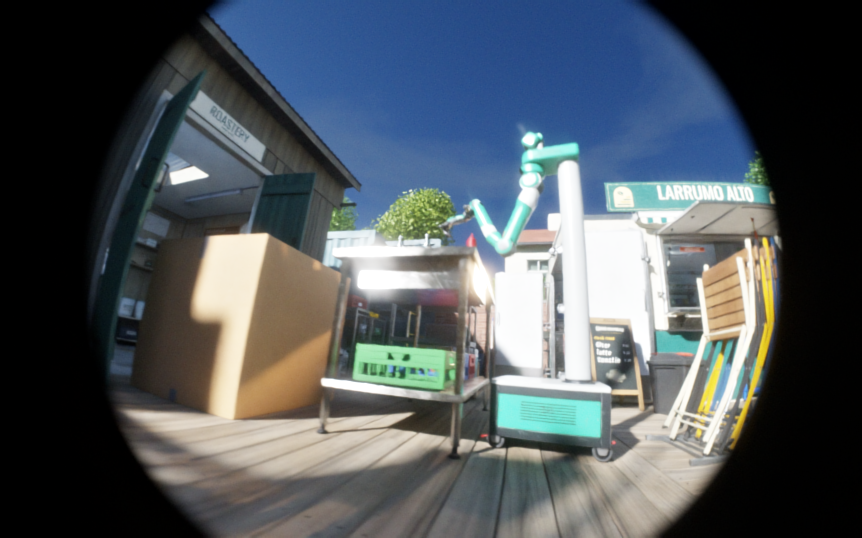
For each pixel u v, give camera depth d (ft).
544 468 3.558
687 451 3.759
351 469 3.031
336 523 1.966
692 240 10.586
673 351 9.827
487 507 2.414
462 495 2.634
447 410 7.065
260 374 4.805
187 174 12.220
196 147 9.784
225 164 10.841
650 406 8.863
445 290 4.627
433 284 4.562
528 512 2.331
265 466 2.785
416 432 4.843
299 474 2.727
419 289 4.705
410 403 7.645
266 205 9.606
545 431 3.983
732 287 4.088
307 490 2.420
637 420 6.548
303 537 1.725
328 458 3.275
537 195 5.694
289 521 1.889
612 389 8.228
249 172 11.364
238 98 8.611
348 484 2.658
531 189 5.654
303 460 3.109
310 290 6.157
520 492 2.741
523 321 16.871
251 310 4.648
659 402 7.435
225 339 4.608
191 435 3.216
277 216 9.415
